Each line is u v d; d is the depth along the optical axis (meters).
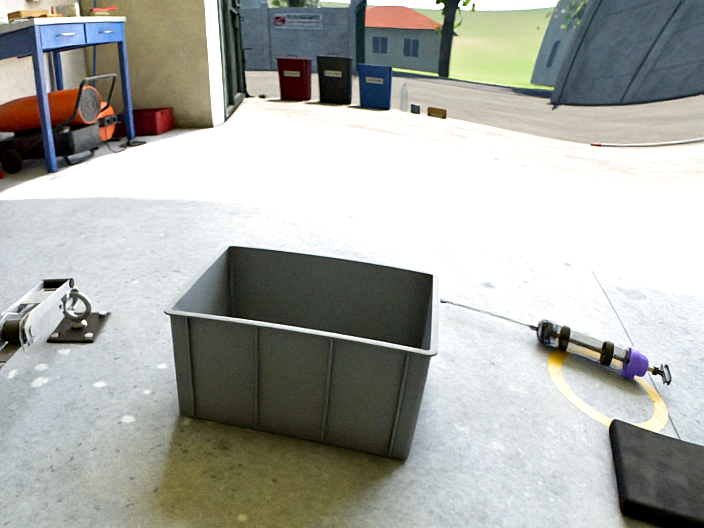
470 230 1.634
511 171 2.543
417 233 1.585
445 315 1.171
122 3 2.802
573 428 0.858
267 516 0.769
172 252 1.510
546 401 0.920
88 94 2.455
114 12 2.865
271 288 1.031
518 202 1.994
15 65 2.625
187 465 0.857
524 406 0.912
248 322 0.772
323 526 0.748
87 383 1.043
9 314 0.933
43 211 1.983
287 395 0.835
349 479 0.810
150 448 0.892
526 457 0.814
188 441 0.898
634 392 0.930
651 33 8.556
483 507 0.745
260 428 0.899
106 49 3.093
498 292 1.267
